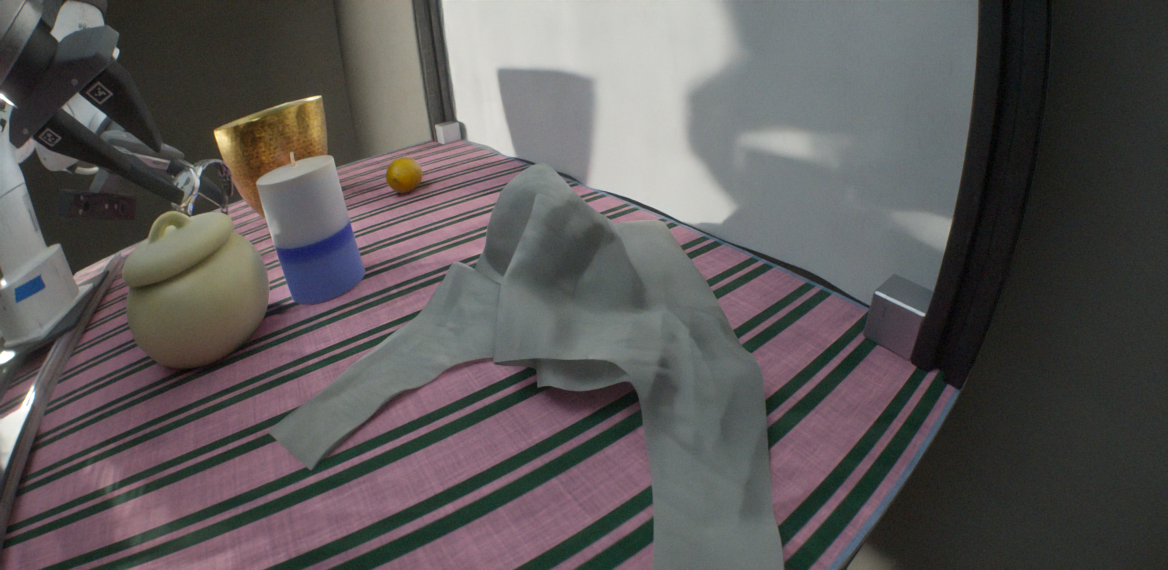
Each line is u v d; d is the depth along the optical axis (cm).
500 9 61.7
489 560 18.4
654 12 39.8
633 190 52.6
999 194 18.7
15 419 20.1
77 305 38.1
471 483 22.2
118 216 38.7
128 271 25.8
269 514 20.0
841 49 27.4
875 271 30.7
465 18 72.7
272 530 19.2
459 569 18.0
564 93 56.8
